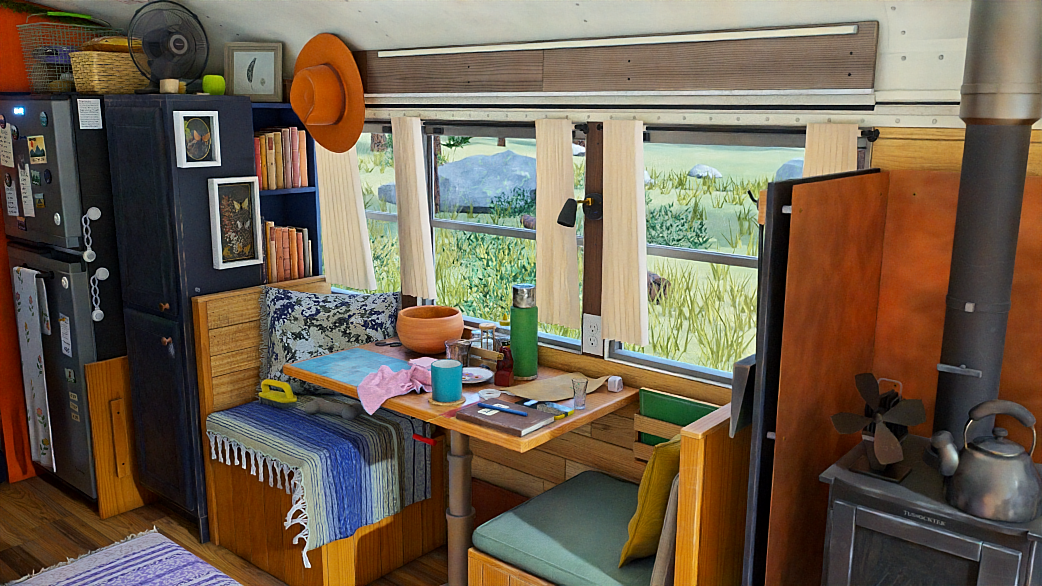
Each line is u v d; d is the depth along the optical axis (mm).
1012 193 1456
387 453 2743
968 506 1403
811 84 1940
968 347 1520
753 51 2015
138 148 2848
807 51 1934
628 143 2247
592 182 2406
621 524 2183
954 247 1531
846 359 1812
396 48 2789
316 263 3253
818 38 1914
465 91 2614
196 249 2856
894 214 1868
